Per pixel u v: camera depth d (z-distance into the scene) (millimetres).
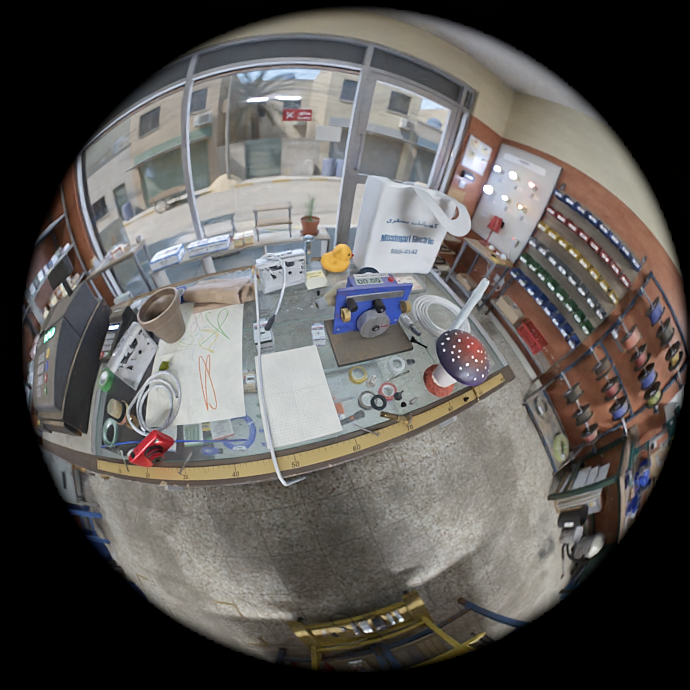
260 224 1252
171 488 349
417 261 594
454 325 381
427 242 546
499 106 645
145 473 162
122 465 143
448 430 1222
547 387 1428
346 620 264
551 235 990
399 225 482
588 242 693
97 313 228
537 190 1002
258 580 442
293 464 255
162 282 1210
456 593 412
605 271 643
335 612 356
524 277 1479
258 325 397
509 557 530
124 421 187
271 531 692
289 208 1209
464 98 685
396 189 368
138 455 146
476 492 937
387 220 451
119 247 710
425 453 1109
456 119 918
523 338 1528
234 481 219
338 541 719
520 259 1384
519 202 1258
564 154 498
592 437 697
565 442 1046
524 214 1267
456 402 359
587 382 961
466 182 1531
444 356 288
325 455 272
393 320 434
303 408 316
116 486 404
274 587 433
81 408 123
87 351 182
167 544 361
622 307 547
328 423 307
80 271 526
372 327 380
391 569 609
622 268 455
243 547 576
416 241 538
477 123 906
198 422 258
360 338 408
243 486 824
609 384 633
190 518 577
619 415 460
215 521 631
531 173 958
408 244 534
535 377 1574
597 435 668
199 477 202
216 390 302
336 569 594
